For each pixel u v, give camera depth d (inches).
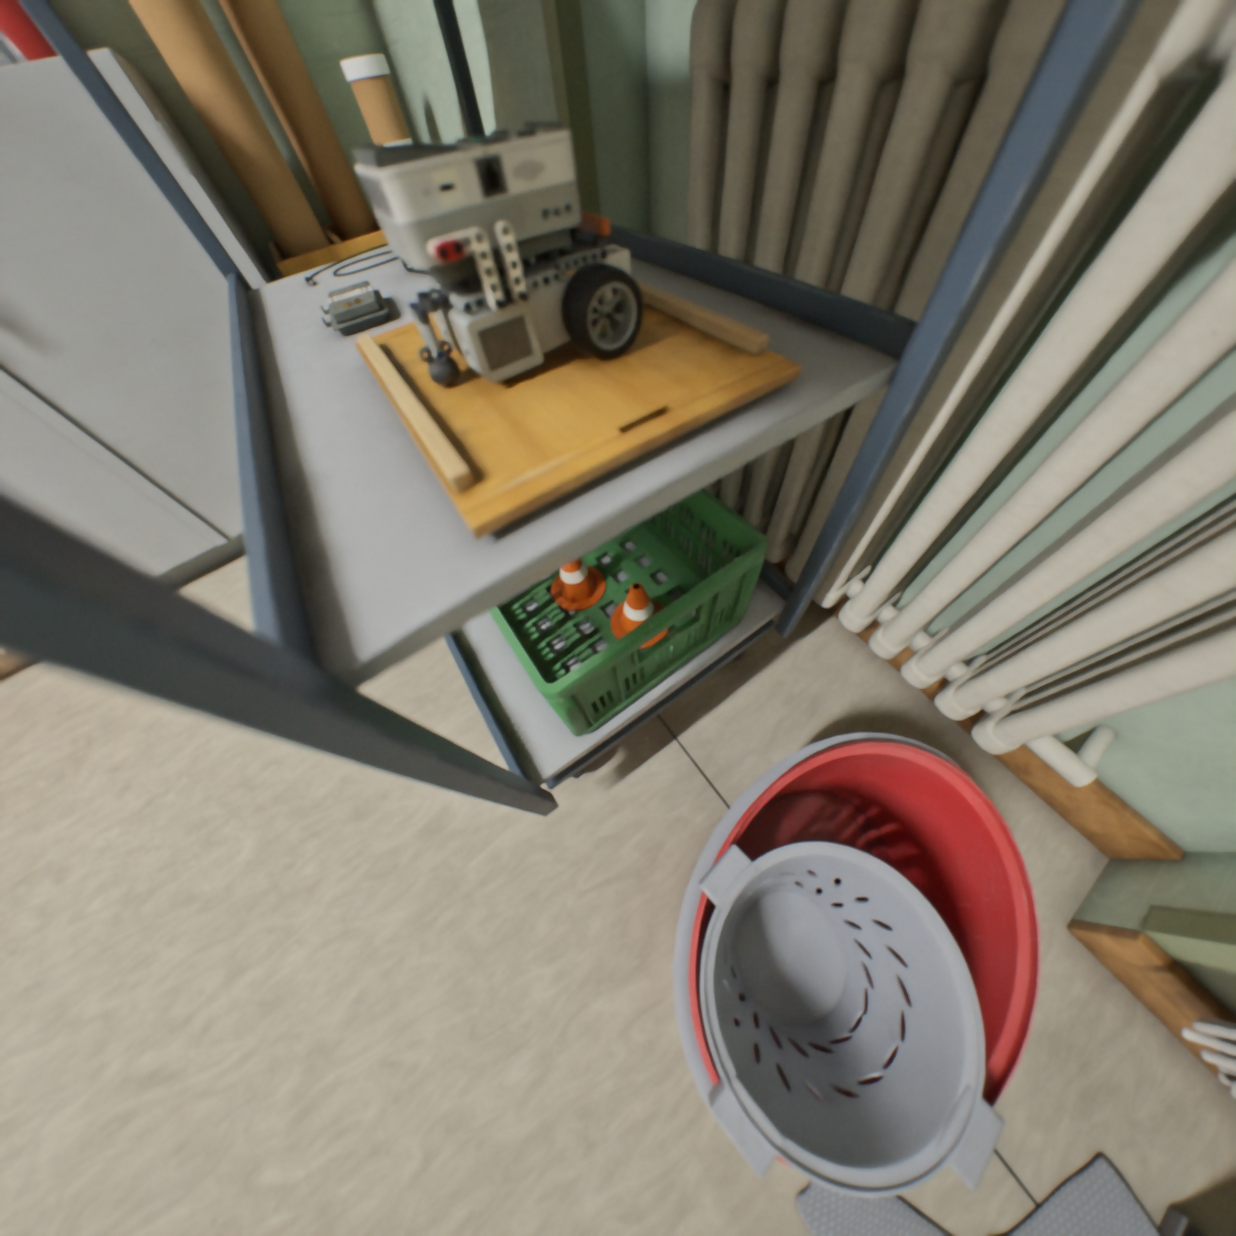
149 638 3.79
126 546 32.56
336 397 12.73
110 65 18.17
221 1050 19.27
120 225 21.77
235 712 5.03
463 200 7.49
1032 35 7.53
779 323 13.02
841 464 18.09
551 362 11.20
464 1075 18.38
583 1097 17.70
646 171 23.22
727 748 26.32
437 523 8.84
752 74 12.27
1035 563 14.72
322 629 7.50
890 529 21.10
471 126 22.27
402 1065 18.70
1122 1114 15.61
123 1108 18.10
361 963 21.16
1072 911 19.76
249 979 20.95
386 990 20.44
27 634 3.14
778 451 21.69
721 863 13.46
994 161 7.34
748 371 10.12
